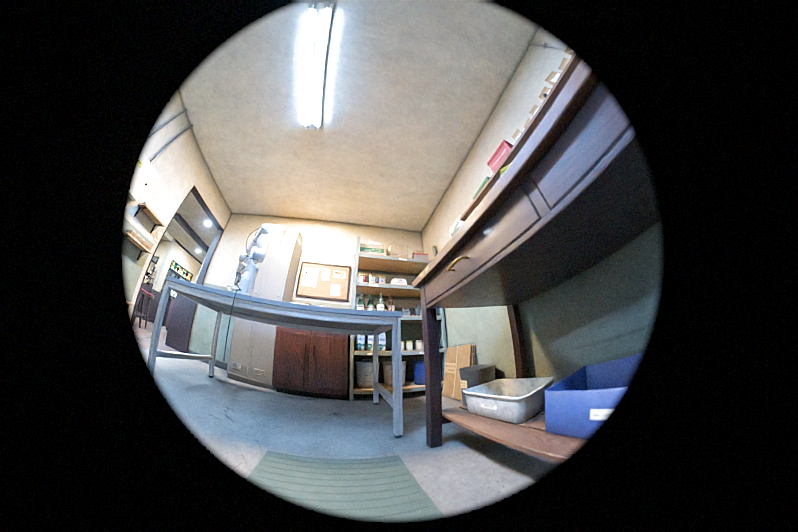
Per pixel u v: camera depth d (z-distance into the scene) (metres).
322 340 1.615
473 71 1.042
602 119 0.145
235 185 1.998
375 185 2.287
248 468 0.232
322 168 2.001
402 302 2.496
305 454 0.433
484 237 0.532
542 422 0.319
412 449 0.554
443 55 0.952
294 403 1.071
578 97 0.167
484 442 0.511
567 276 0.641
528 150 0.320
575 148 0.221
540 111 0.598
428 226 2.887
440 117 1.494
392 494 0.256
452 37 0.798
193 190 1.485
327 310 0.947
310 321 1.289
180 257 3.529
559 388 0.333
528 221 0.366
